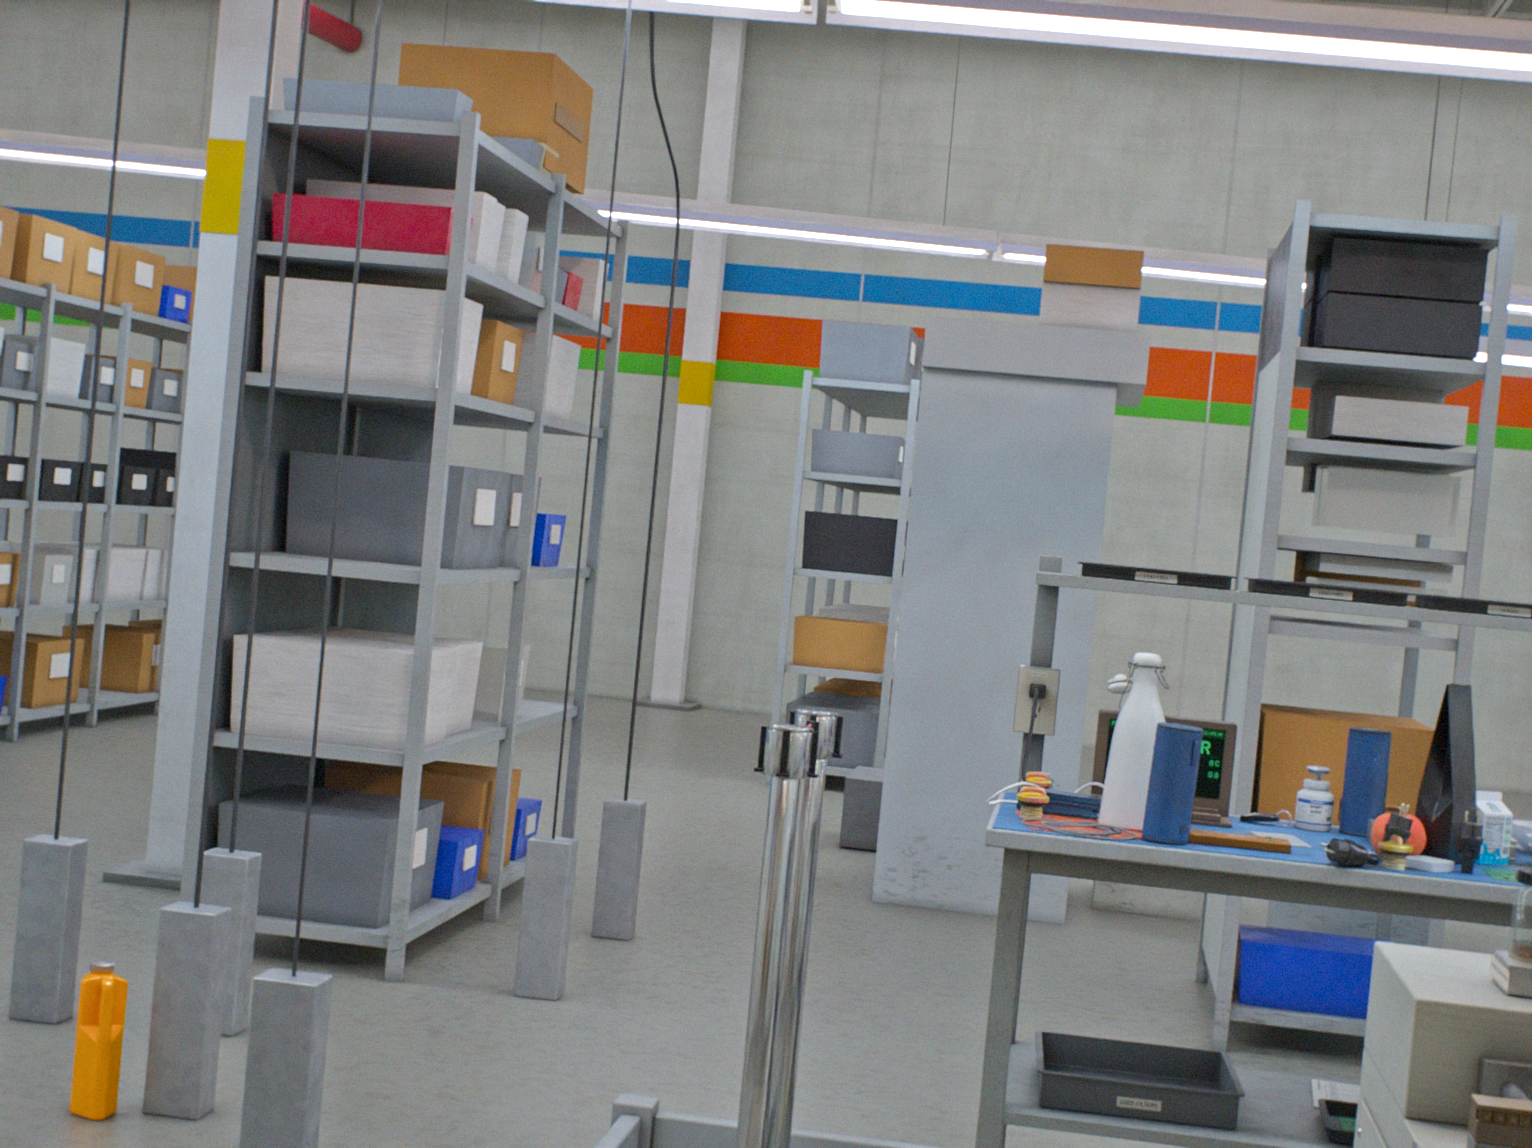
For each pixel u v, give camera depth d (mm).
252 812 6611
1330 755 6615
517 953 6437
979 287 16385
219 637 4938
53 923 5623
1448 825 3767
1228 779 4115
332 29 16526
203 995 4908
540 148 7376
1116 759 3859
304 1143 4333
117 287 11861
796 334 16567
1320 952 6624
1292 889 3691
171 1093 4921
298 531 6929
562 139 7694
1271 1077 4194
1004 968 3750
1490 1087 2115
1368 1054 2424
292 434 7043
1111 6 6246
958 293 16406
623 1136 4423
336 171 7205
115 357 12032
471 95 7522
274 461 6912
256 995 4328
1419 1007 2142
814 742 3822
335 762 7760
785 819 3812
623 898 7418
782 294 16577
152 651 12757
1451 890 3614
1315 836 4018
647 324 16714
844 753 12210
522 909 6431
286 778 7291
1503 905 3647
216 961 4937
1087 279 8524
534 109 7494
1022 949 4264
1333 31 6191
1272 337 7112
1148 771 3839
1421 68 6454
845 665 12204
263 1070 4328
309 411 7173
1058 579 4037
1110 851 3685
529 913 6429
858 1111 5518
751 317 16610
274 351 5676
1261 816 4117
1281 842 3742
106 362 11755
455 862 7145
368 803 6905
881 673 12205
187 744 7660
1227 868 3660
